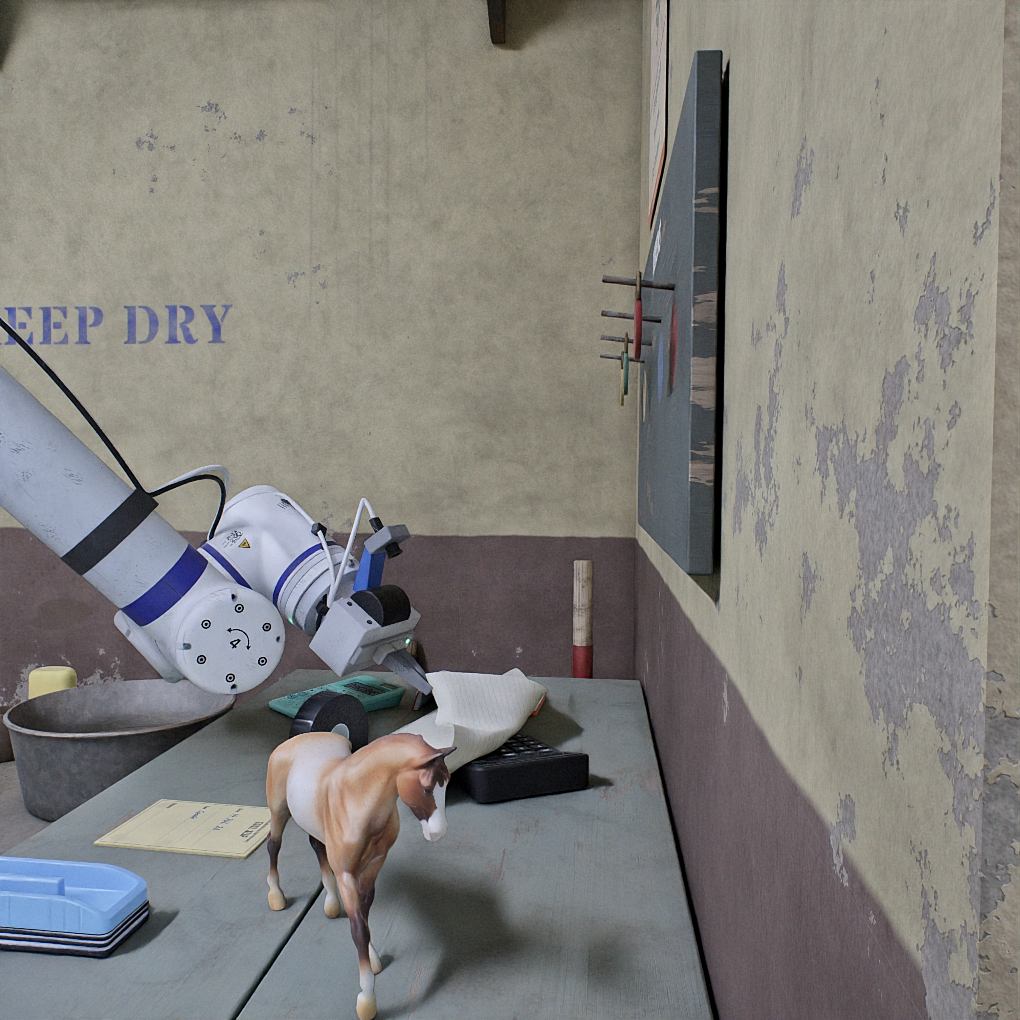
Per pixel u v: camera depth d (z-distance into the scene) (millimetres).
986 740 160
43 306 1708
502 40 1587
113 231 1689
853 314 246
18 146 1703
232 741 965
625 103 1581
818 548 282
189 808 762
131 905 554
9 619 1737
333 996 492
